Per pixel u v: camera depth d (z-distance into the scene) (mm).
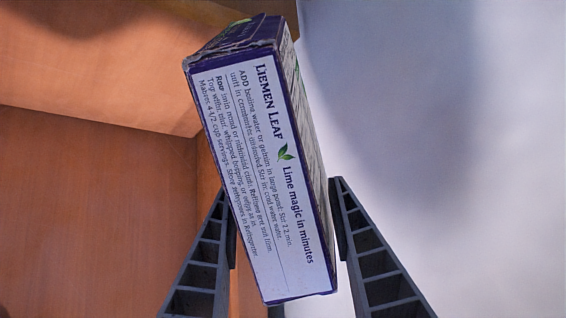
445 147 242
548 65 200
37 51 294
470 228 222
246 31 142
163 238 379
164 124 397
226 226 147
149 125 397
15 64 304
